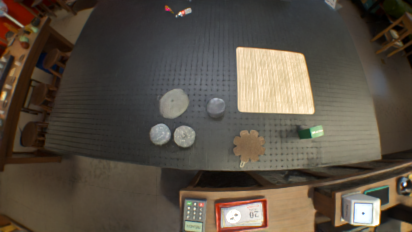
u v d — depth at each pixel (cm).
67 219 115.1
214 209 46.7
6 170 123.1
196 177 77.3
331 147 53.9
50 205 117.4
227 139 54.9
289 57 63.8
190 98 58.8
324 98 59.3
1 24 121.8
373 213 26.4
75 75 62.2
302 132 52.2
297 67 62.6
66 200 120.8
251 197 47.7
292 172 87.0
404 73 168.2
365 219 27.3
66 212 117.2
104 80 61.1
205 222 45.4
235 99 58.7
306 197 47.2
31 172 125.9
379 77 163.2
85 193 124.5
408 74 168.3
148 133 55.2
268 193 48.0
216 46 65.1
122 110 57.4
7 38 133.7
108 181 129.1
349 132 55.4
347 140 54.9
